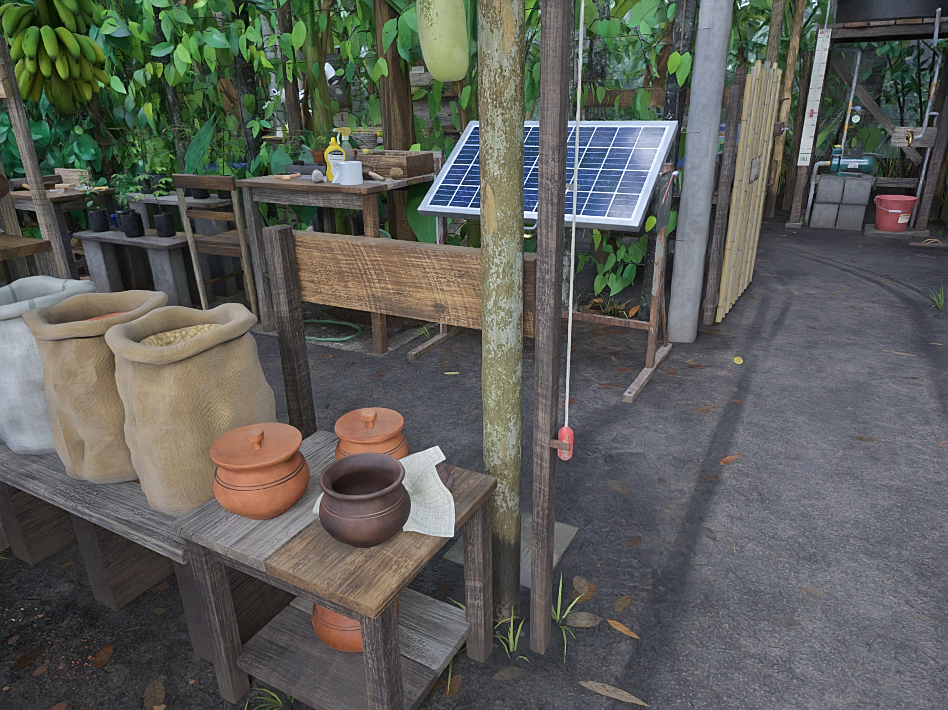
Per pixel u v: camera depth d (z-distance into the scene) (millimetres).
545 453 1258
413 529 1135
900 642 1460
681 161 3555
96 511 1402
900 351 3048
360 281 1486
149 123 4571
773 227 5795
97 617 1583
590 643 1476
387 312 1479
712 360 2995
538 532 1333
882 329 3327
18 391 1534
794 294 3918
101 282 4094
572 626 1524
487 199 1177
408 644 1355
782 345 3150
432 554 1115
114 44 4124
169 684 1397
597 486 2061
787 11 6817
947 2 4903
